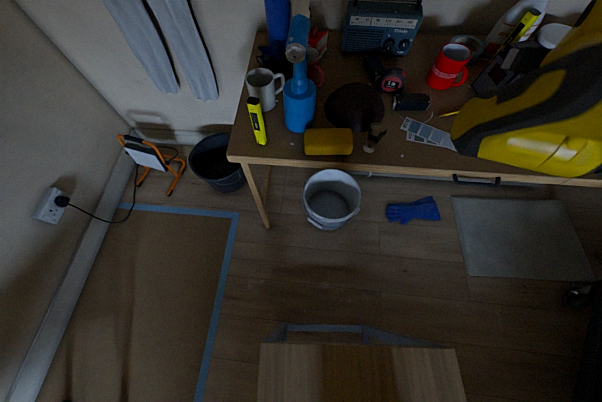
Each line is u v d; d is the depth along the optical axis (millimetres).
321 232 1354
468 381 1053
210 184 1371
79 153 1228
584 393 873
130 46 970
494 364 1073
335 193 1443
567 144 299
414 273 1244
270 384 455
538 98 223
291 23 462
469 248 1274
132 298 1256
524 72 406
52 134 1093
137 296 1258
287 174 1517
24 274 1027
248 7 855
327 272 1265
